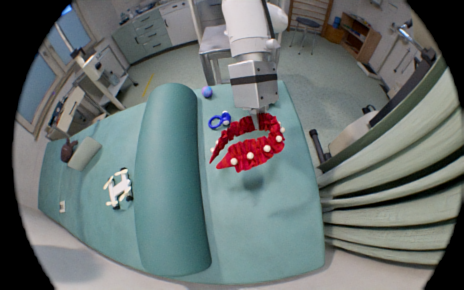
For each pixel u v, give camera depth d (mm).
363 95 1228
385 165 178
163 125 292
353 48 1631
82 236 256
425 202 68
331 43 1782
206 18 1324
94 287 90
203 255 236
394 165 152
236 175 335
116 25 1010
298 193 310
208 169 344
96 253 276
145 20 1051
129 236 280
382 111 377
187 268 196
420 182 81
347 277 183
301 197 306
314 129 989
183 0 956
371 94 1244
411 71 628
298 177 324
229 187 326
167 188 245
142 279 244
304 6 1348
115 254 252
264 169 337
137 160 268
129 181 326
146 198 227
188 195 269
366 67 1391
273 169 335
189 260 207
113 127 430
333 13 1304
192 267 203
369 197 214
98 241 261
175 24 1301
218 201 315
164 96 325
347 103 1171
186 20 1286
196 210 273
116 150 386
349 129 610
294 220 288
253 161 209
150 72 1569
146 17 1011
